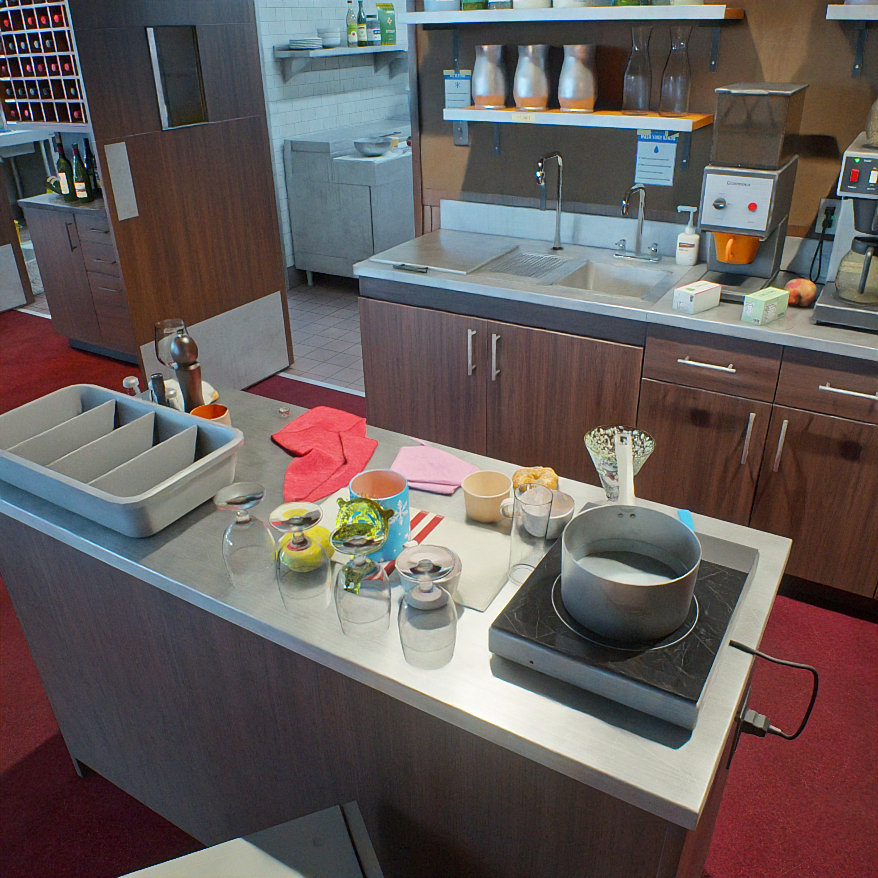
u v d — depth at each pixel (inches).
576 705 39.47
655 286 100.06
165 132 128.22
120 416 65.49
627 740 37.42
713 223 90.28
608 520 44.63
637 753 36.73
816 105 94.96
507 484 55.03
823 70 92.96
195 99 136.84
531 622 41.55
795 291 90.50
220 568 50.20
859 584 92.48
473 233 126.58
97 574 55.49
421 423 118.41
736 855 68.44
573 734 37.85
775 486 92.99
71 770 78.17
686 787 34.96
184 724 58.56
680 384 94.31
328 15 207.21
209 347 148.12
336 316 198.33
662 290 98.43
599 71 106.88
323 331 188.98
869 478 86.63
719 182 88.01
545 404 105.33
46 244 168.09
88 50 113.34
